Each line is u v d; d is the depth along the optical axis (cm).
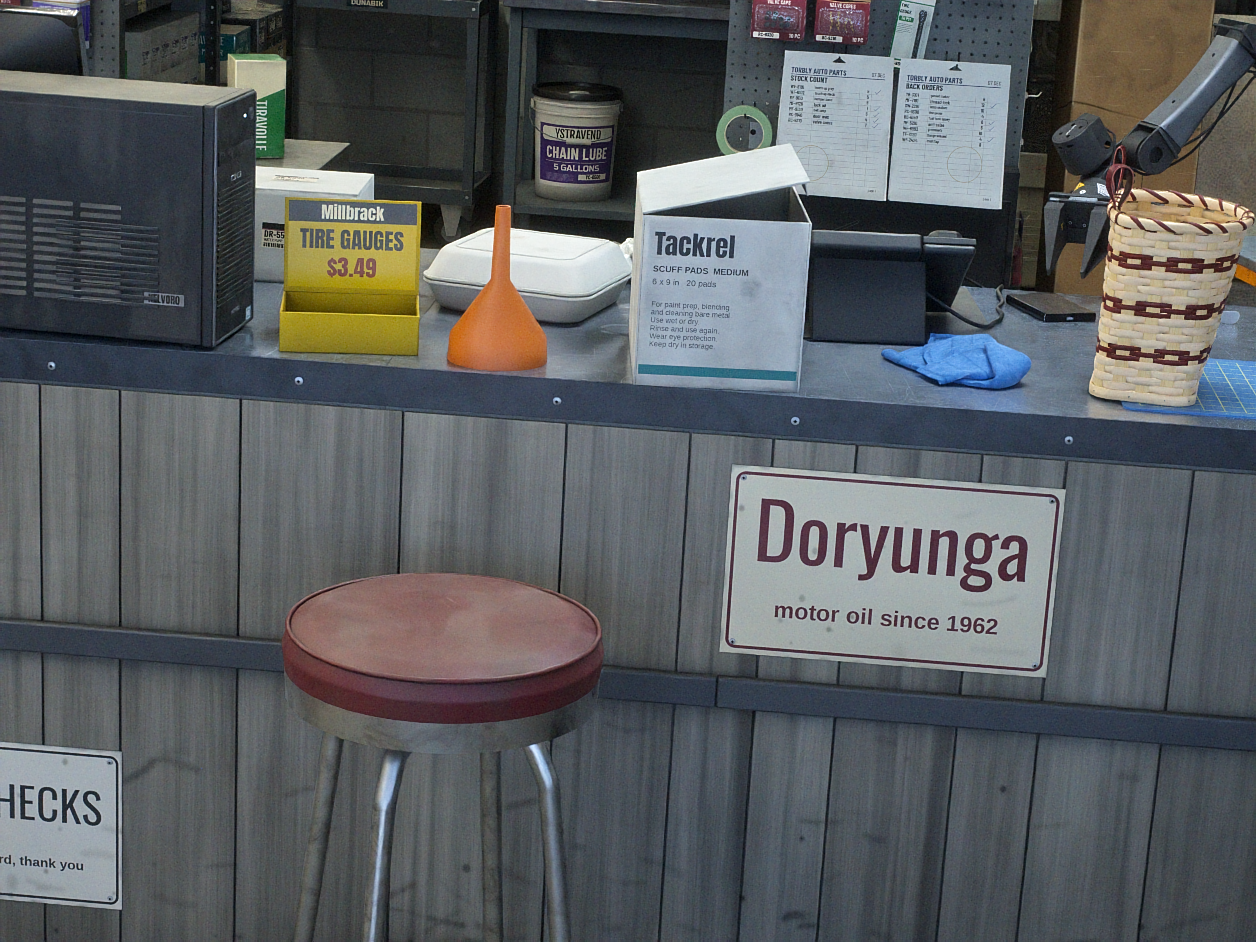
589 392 307.3
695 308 303.8
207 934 331.2
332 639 275.8
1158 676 310.9
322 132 915.1
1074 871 318.8
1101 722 311.5
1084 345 340.0
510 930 327.4
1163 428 302.6
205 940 331.5
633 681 315.1
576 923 326.4
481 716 270.0
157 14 623.9
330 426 311.1
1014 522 307.0
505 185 857.3
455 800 323.2
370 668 270.4
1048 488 305.5
